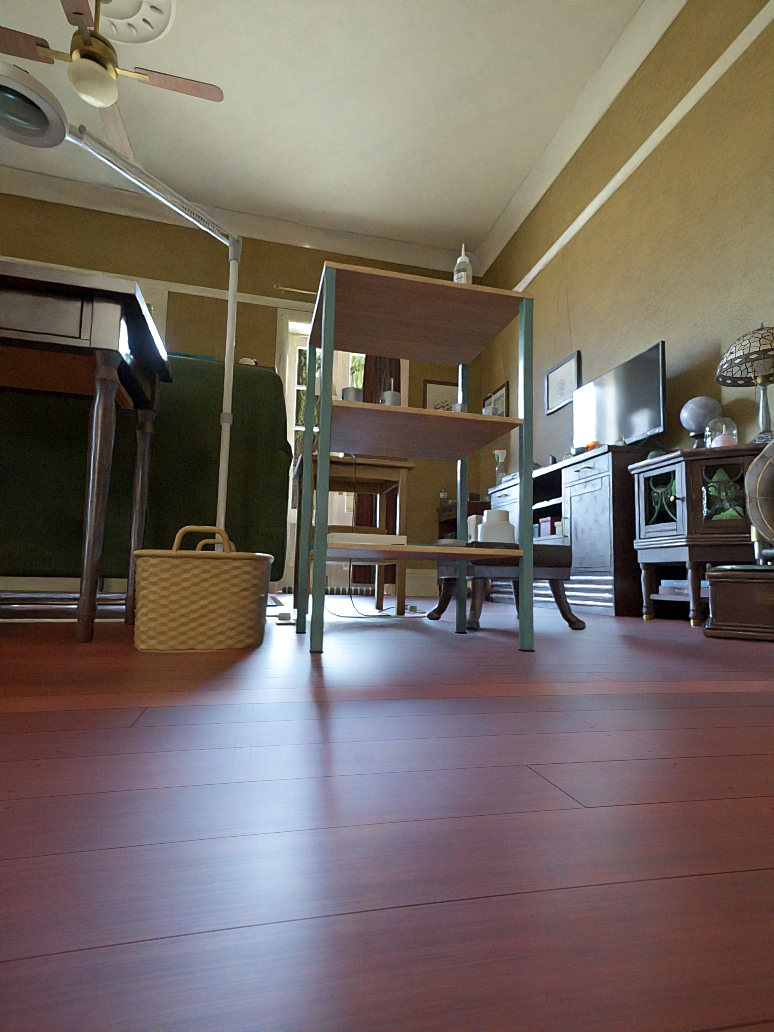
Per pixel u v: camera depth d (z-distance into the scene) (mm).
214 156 4077
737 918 230
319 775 374
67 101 3674
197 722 503
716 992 188
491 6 3003
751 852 286
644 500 2226
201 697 606
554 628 1669
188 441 1697
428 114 3666
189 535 1675
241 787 351
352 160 4070
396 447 1341
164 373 1533
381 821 306
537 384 4121
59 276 1079
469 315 1229
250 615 997
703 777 395
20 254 4357
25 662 825
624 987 188
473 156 4007
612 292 3290
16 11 3128
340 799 335
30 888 239
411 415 1079
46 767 383
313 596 987
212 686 667
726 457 1966
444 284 1108
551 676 799
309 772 380
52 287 1095
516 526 3400
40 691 626
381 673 785
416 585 4833
